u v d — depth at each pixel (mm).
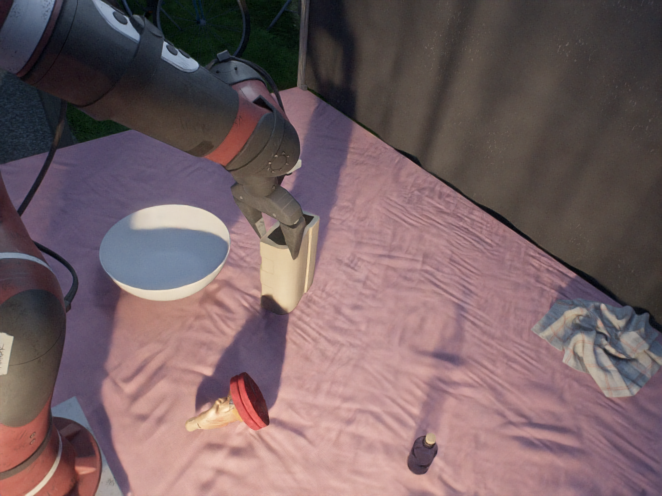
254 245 1177
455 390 943
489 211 1754
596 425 918
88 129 2887
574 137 1111
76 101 432
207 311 1020
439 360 990
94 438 785
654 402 968
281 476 793
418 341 1019
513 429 895
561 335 1068
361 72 1556
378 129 1608
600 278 1195
